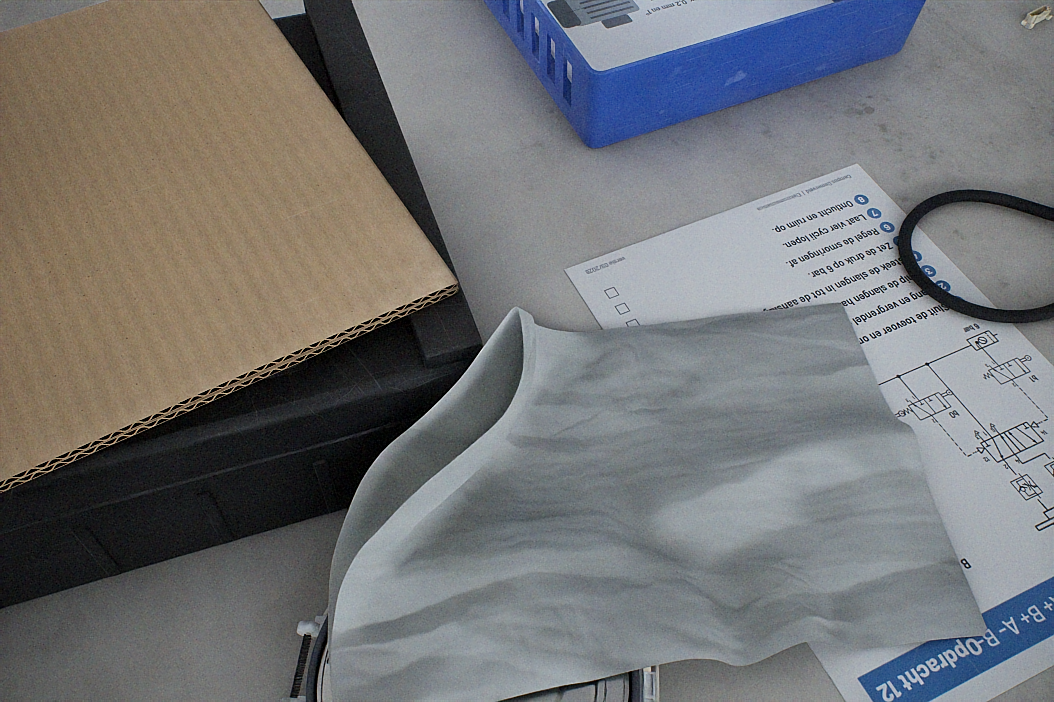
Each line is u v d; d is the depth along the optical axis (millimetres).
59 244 420
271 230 426
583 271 569
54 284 407
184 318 397
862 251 581
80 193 438
